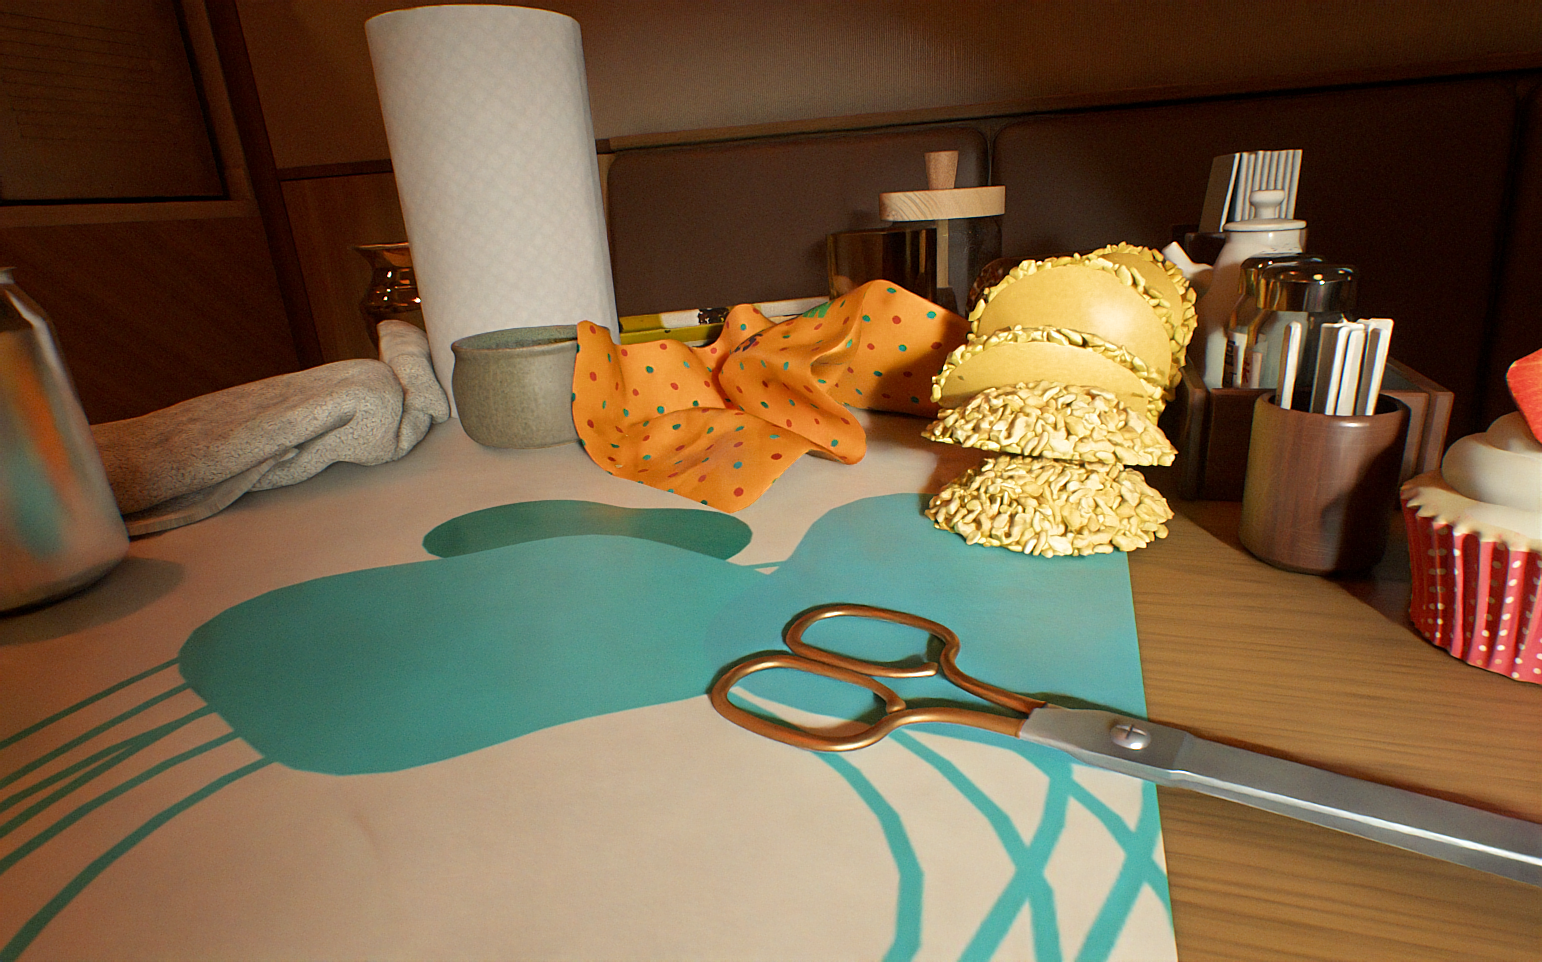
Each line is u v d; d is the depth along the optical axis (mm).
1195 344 423
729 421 406
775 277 1245
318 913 157
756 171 1231
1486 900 146
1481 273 987
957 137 1139
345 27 1491
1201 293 420
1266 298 324
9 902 165
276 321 1730
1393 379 330
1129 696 208
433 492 396
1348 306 312
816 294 1230
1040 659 226
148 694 237
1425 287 1002
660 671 232
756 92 1309
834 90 1273
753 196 1236
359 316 1695
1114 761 174
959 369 334
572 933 150
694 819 175
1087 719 187
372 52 479
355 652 253
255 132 1625
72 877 170
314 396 408
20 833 184
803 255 1225
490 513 363
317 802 188
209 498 383
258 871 169
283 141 1612
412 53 458
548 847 170
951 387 346
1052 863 158
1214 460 324
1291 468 257
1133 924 144
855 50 1245
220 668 248
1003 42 1182
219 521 374
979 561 287
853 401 489
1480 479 205
